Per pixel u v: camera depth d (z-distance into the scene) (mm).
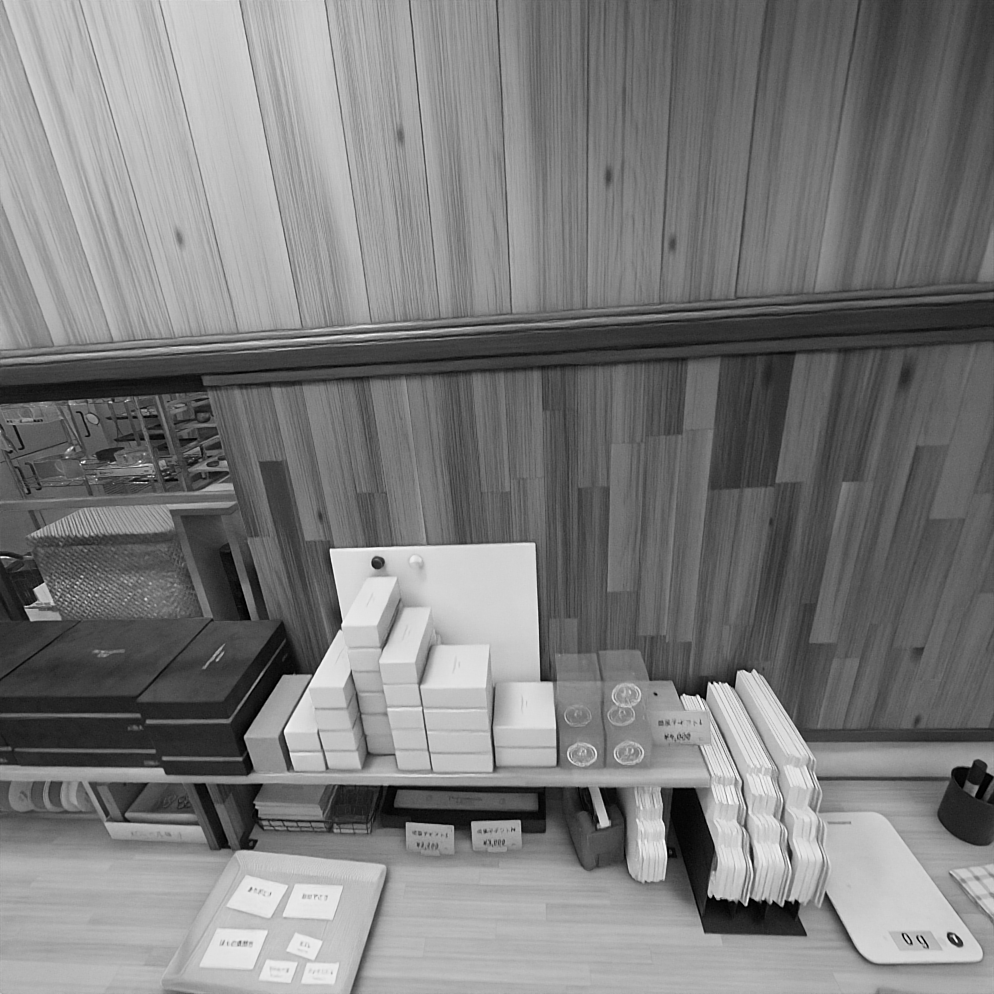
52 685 749
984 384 661
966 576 767
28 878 900
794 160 600
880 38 553
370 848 911
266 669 815
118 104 622
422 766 731
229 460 770
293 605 866
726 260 645
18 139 643
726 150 601
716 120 591
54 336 737
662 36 565
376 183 637
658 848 741
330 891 844
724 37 561
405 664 662
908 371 661
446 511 780
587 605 829
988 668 827
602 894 816
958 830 853
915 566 766
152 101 618
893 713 873
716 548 775
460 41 578
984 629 800
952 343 645
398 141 618
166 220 668
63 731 753
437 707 687
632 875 814
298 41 587
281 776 749
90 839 962
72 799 967
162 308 712
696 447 718
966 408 674
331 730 716
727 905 787
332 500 785
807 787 674
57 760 781
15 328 736
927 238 622
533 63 581
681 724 746
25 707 739
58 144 642
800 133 590
